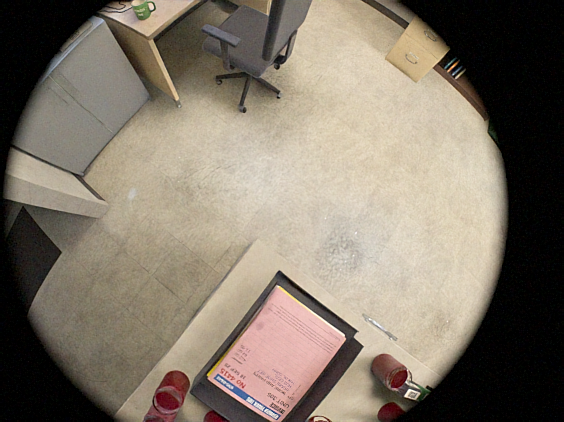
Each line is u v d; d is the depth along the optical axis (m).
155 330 1.444
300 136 1.694
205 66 1.761
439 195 1.671
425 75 1.852
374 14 1.950
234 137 1.673
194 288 1.499
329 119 1.726
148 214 1.562
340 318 0.516
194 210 1.578
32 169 0.983
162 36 1.800
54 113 1.060
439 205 1.658
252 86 1.745
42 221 1.520
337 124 1.723
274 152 1.667
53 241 1.501
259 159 1.654
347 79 1.794
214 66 1.763
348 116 1.738
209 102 1.710
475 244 1.622
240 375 0.492
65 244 1.503
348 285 1.539
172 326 1.454
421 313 1.524
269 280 0.539
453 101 1.826
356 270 1.557
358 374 0.510
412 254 1.589
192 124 1.677
